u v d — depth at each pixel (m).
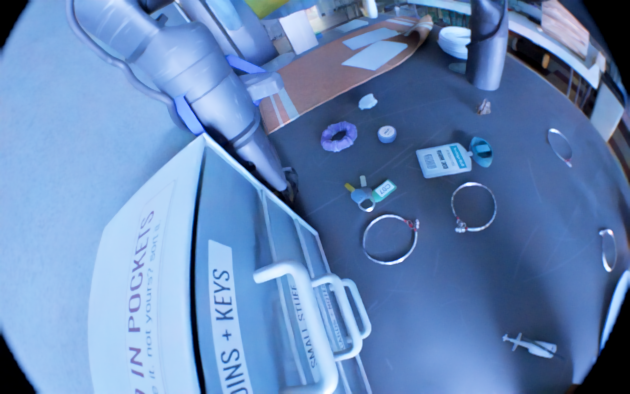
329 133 0.414
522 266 0.160
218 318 0.069
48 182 0.116
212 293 0.073
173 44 0.097
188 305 0.059
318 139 0.449
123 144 0.274
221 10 0.435
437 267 0.222
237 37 1.852
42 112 0.102
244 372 0.061
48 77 0.100
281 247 0.239
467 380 0.124
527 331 0.111
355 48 0.637
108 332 0.070
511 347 0.115
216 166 0.152
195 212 0.188
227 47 1.693
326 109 0.499
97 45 0.068
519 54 1.242
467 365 0.136
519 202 0.198
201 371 0.112
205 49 0.118
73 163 0.164
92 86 0.210
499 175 0.233
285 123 0.538
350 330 0.136
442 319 0.186
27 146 0.078
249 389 0.057
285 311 0.119
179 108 0.141
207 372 0.111
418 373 0.161
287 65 0.809
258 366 0.103
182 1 1.138
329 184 0.369
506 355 0.113
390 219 0.286
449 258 0.220
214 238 0.183
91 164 0.197
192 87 0.128
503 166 0.234
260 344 0.112
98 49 0.070
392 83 0.449
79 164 0.174
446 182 0.273
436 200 0.268
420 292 0.217
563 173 0.160
